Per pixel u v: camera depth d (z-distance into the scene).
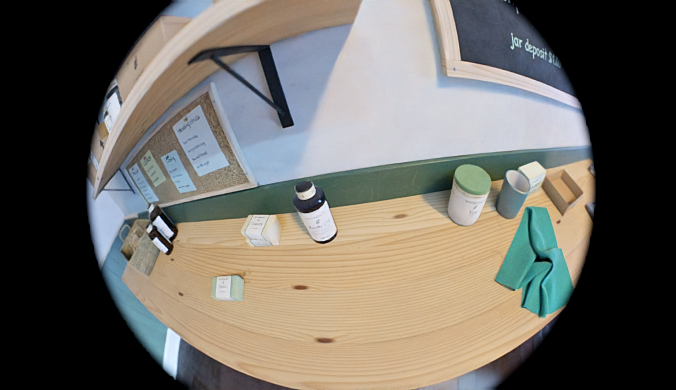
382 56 0.258
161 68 0.072
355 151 0.390
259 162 0.407
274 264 0.380
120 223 0.603
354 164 0.411
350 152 0.392
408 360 0.180
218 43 0.104
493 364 0.385
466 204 0.309
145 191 0.461
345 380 0.170
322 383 0.168
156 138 0.319
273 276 0.357
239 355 0.206
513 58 0.181
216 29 0.070
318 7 0.106
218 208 0.490
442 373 0.137
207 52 0.102
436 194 0.435
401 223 0.399
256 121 0.341
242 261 0.396
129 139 0.178
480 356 0.131
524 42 0.136
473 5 0.130
